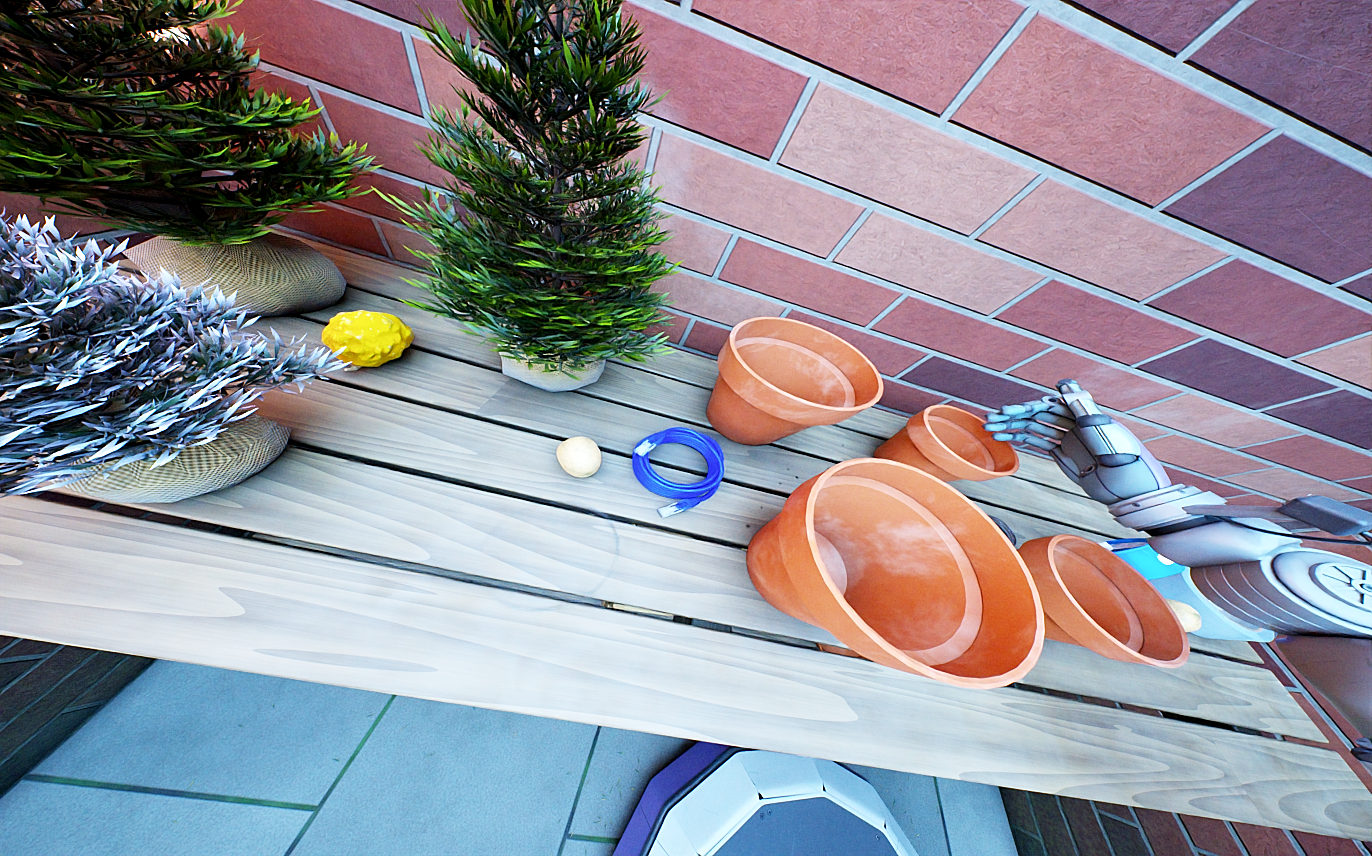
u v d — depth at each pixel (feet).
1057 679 1.116
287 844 1.912
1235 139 0.865
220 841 1.865
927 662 0.686
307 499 0.877
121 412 0.568
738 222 1.242
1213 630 1.356
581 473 1.042
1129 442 0.997
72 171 0.660
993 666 0.640
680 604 0.954
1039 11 0.752
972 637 0.749
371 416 1.069
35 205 1.148
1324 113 0.807
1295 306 1.173
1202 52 0.762
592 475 1.144
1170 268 1.137
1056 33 0.773
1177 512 0.886
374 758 2.191
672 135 1.053
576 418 1.283
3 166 0.618
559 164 0.678
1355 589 0.703
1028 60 0.812
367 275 1.487
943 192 1.062
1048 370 1.576
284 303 1.151
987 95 0.872
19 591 0.651
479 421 1.162
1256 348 1.323
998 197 1.050
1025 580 0.768
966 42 0.805
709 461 1.278
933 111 0.913
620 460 1.213
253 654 0.679
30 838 1.732
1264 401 1.525
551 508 1.034
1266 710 1.262
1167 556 0.935
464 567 0.873
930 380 1.754
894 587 0.980
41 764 1.870
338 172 0.973
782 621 0.999
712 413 1.389
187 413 0.773
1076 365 1.527
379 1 0.909
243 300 1.091
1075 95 0.847
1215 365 1.414
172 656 0.650
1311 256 1.046
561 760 2.406
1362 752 0.646
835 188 1.101
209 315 0.749
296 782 2.053
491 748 2.354
